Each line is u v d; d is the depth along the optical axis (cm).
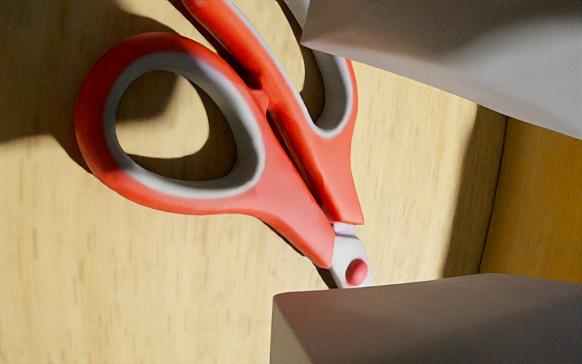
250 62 8.4
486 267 24.9
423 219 17.5
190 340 9.7
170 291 9.1
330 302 5.1
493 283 6.6
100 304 7.8
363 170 13.4
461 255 22.3
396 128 14.4
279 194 9.5
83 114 6.1
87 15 6.4
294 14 9.6
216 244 9.8
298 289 12.3
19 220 6.3
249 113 8.4
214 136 9.1
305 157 10.2
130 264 8.2
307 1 8.9
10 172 6.0
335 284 13.7
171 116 8.2
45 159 6.5
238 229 10.2
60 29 6.1
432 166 17.1
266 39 9.5
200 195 8.0
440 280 7.0
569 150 20.4
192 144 8.8
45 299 6.9
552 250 21.2
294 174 9.7
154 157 8.2
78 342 7.5
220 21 7.5
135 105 7.6
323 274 13.1
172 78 8.0
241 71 9.2
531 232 22.4
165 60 6.8
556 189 21.1
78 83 6.6
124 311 8.3
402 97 14.3
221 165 9.4
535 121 6.4
